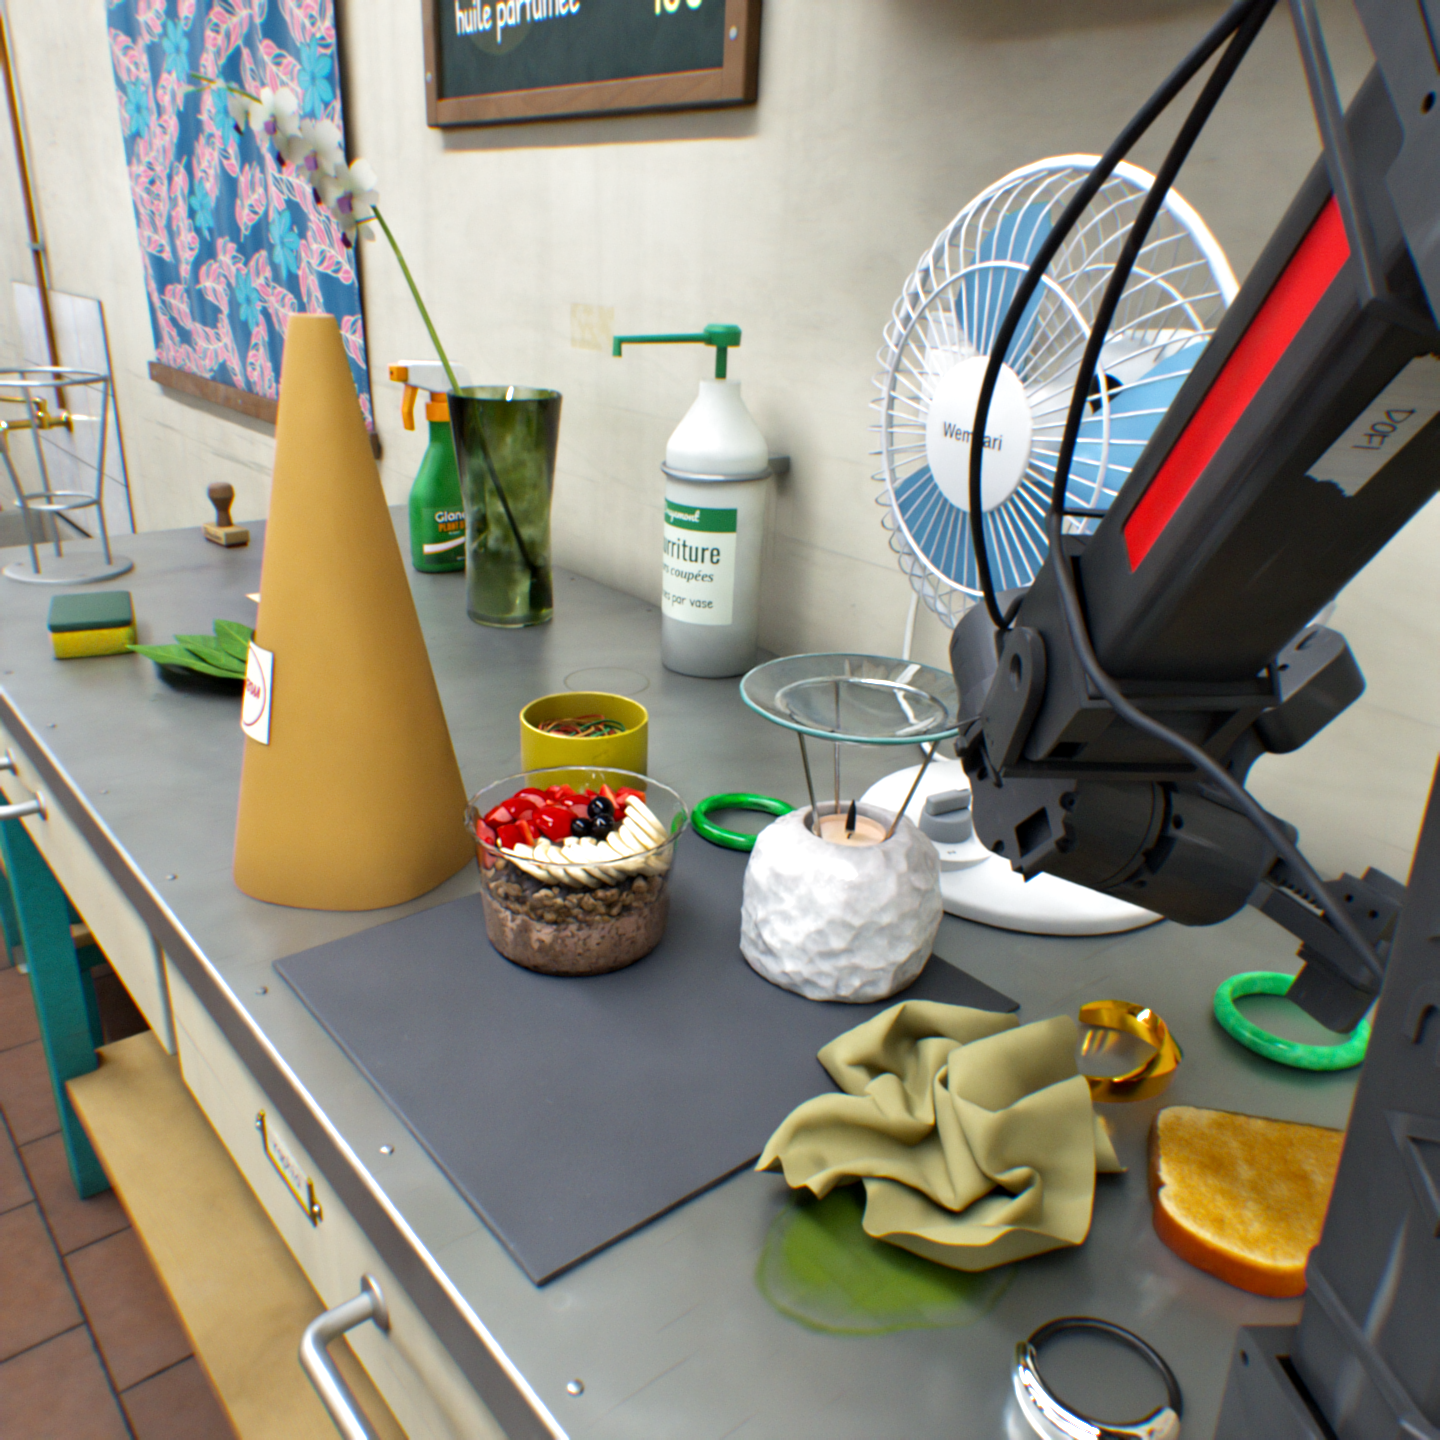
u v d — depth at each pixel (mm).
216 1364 1167
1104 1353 416
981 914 674
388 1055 544
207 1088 743
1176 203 539
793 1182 457
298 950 626
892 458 752
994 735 427
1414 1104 210
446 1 1284
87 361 2732
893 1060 525
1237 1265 441
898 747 913
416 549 1311
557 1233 451
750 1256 449
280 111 966
